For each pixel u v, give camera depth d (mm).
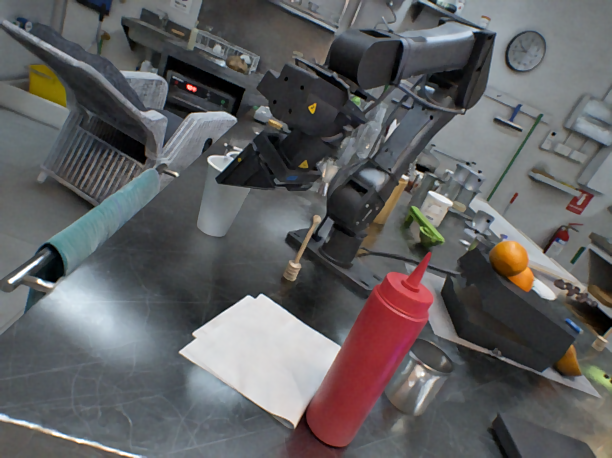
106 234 645
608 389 783
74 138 2285
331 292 681
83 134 2274
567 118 3507
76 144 2278
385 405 497
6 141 2615
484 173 3695
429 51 588
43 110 3027
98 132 2432
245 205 852
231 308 536
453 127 3553
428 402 497
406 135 708
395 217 1221
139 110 1948
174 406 382
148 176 805
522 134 3563
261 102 2907
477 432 522
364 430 449
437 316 758
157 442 347
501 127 3545
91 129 2380
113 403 361
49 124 3063
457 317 743
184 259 594
